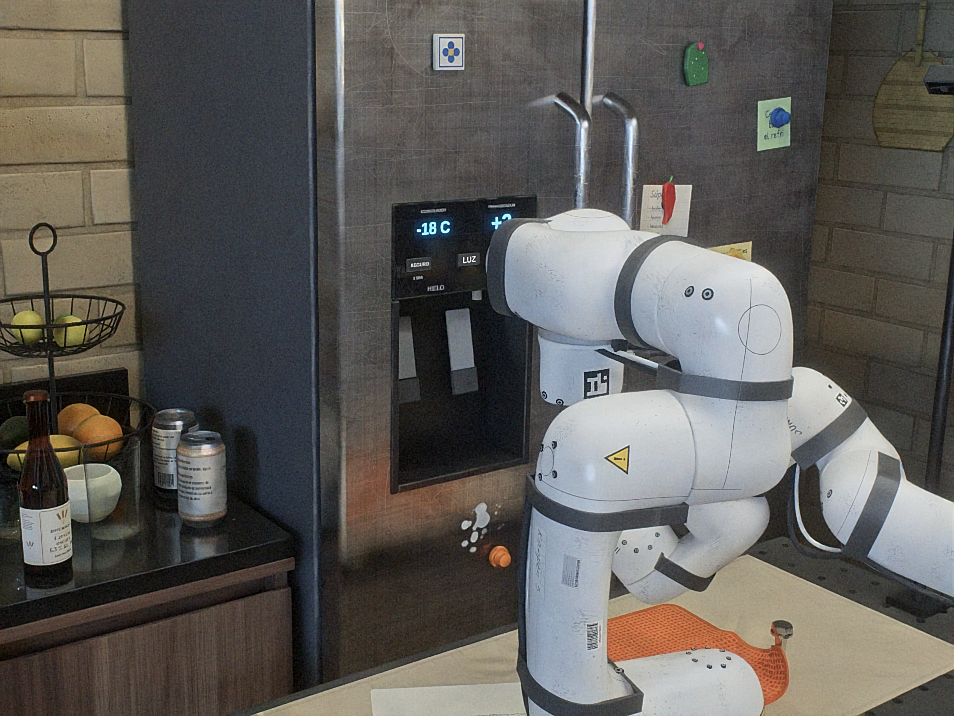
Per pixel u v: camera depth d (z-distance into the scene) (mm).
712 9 1782
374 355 1555
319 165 1504
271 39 1564
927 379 2893
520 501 1757
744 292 785
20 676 1457
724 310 785
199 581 1575
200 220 1816
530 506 836
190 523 1669
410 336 1681
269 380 1694
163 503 1755
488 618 1767
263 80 1596
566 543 779
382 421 1584
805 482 3235
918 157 2837
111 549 1592
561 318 897
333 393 1549
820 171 3067
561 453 779
